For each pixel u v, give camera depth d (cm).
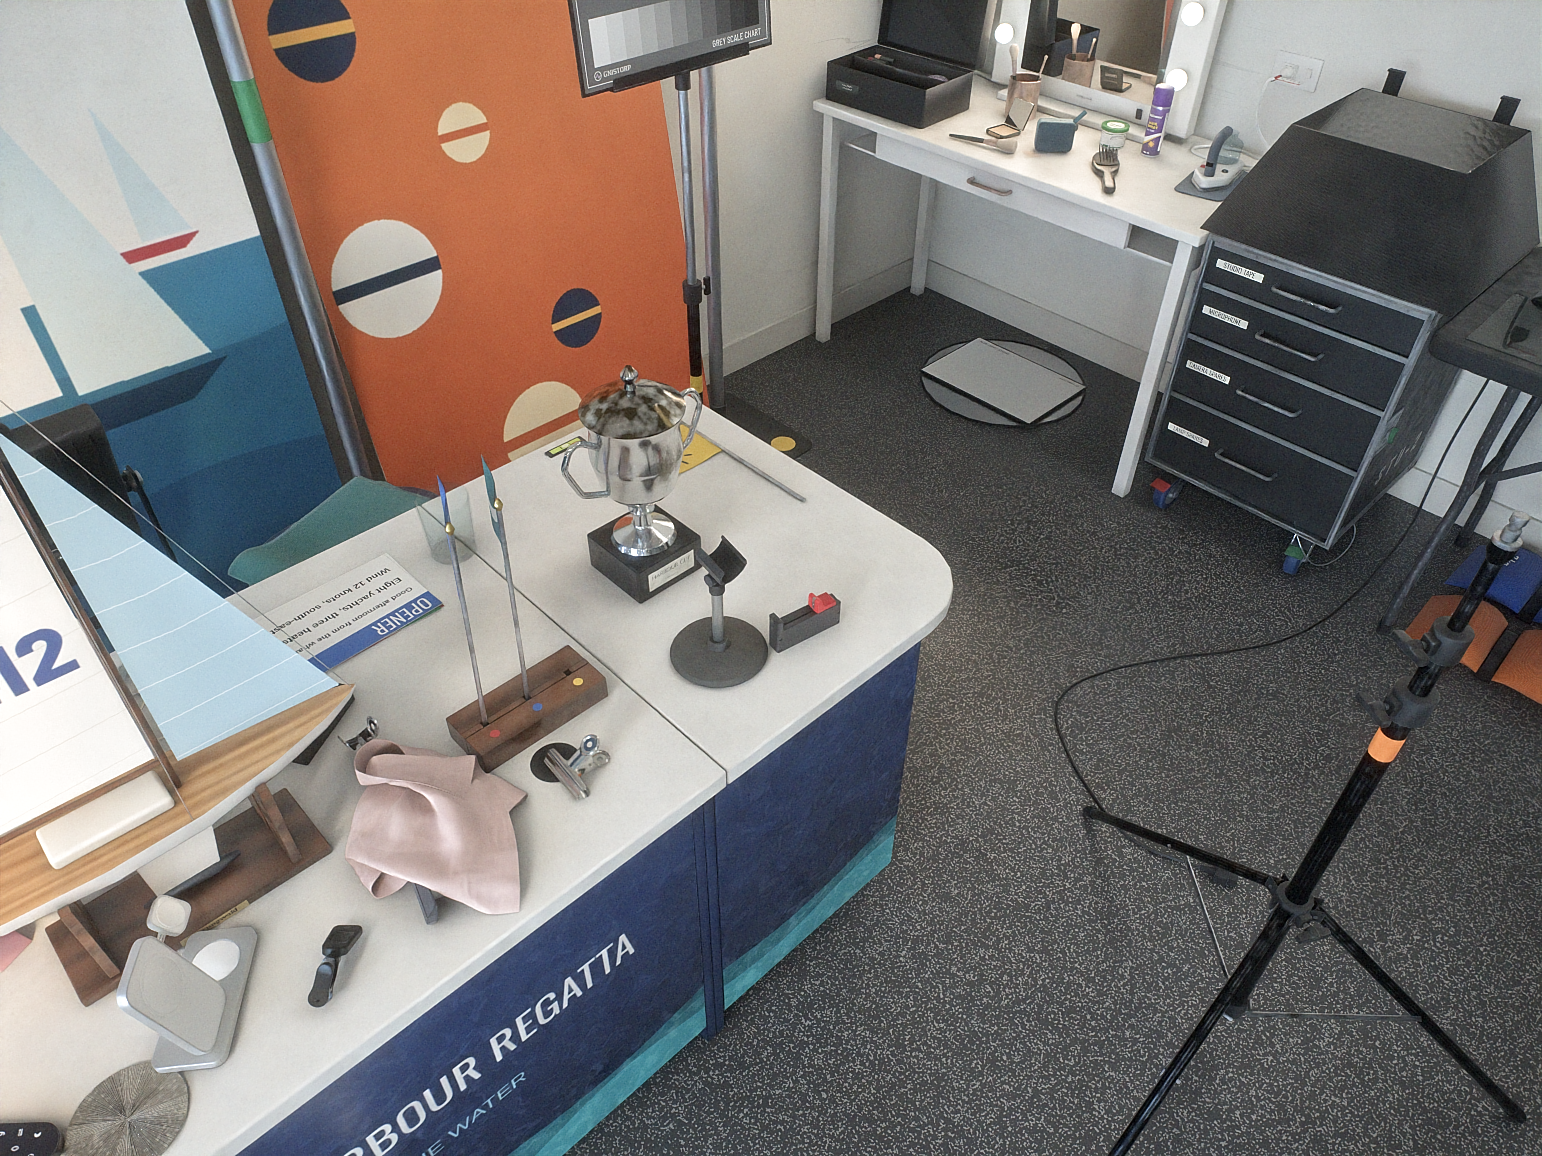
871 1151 168.8
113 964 106.6
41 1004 106.9
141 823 104.1
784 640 142.2
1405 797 219.6
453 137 220.2
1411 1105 174.5
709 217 263.7
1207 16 261.5
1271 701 238.6
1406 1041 182.2
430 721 134.1
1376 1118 172.9
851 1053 180.2
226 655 105.4
